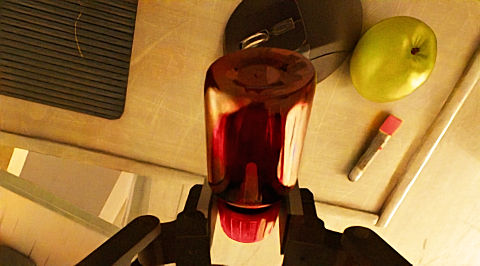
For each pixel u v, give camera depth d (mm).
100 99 371
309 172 427
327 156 417
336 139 406
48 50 345
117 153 409
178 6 333
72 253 570
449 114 387
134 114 386
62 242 558
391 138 407
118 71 357
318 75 339
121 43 344
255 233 177
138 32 344
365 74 323
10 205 521
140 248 138
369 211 459
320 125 397
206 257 118
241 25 325
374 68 315
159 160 415
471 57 363
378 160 421
